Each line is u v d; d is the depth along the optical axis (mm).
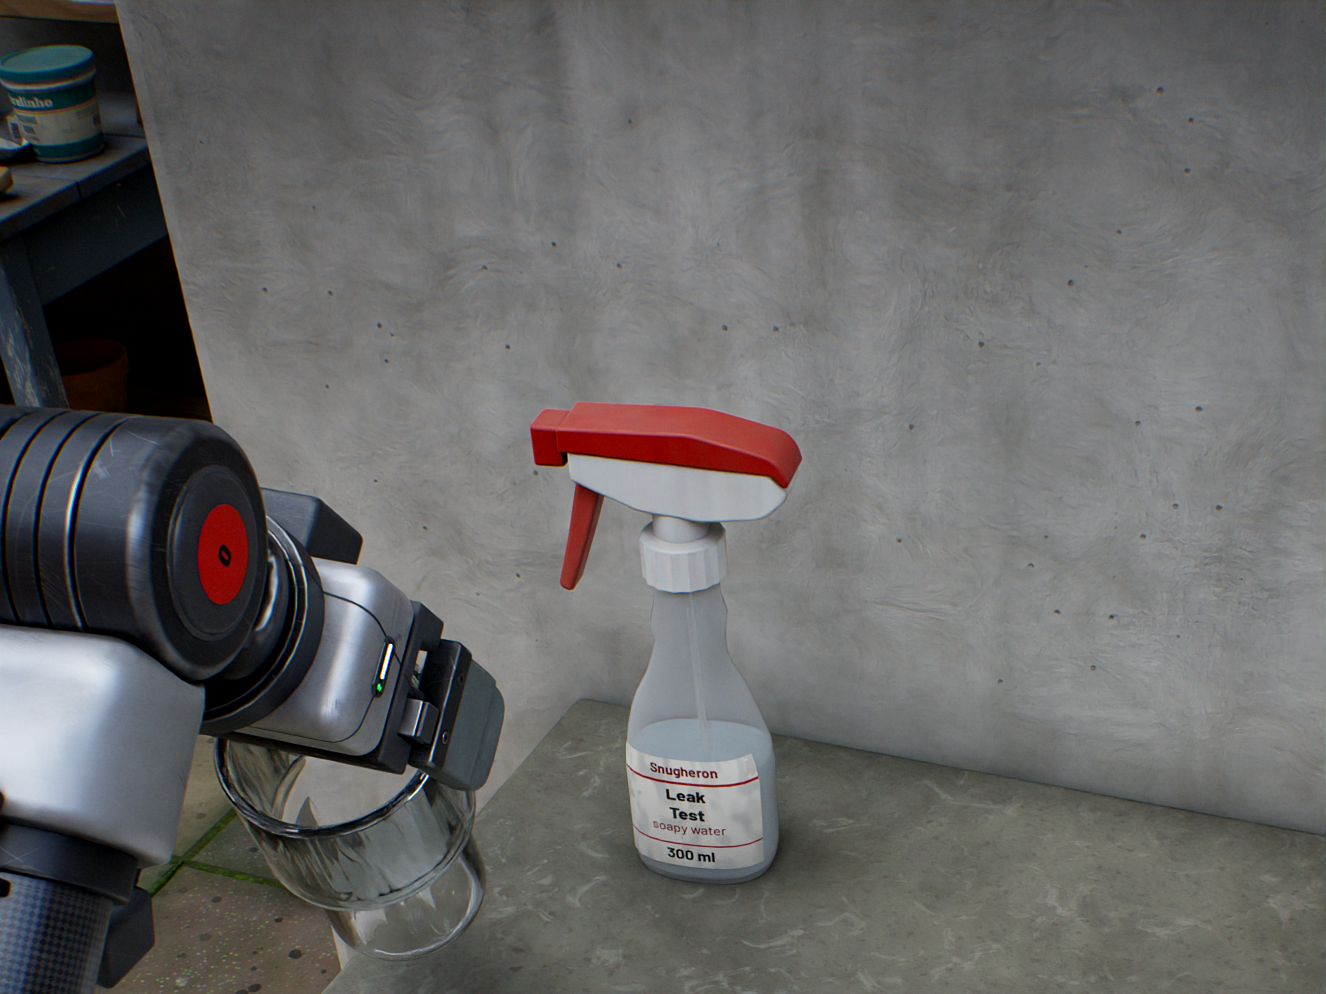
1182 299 746
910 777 902
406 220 855
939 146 747
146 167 2543
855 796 892
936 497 835
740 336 826
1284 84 688
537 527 926
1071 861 847
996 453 813
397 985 803
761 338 823
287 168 863
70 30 2709
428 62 807
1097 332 766
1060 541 825
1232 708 841
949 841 862
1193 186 720
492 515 932
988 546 840
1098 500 808
